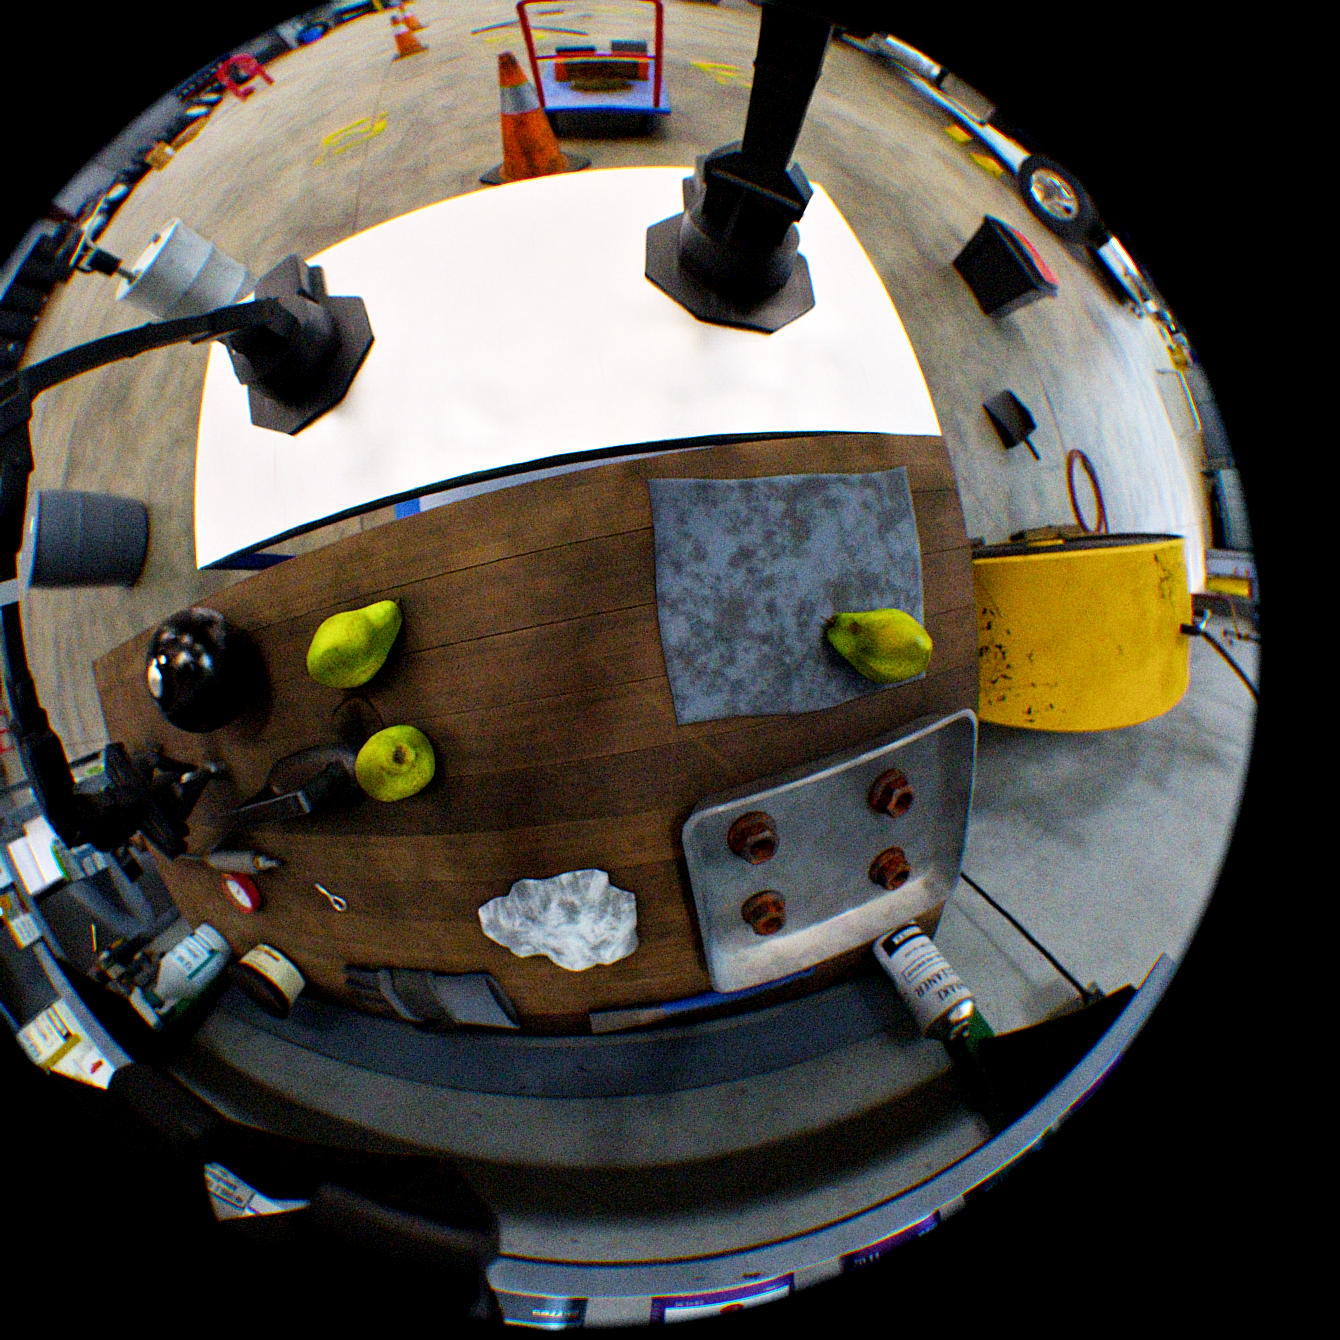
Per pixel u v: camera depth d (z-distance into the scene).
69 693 1.639
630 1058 0.376
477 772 0.368
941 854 0.320
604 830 0.365
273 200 1.094
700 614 0.335
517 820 0.370
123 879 0.539
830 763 0.313
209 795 0.413
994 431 1.010
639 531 0.333
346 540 0.354
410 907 0.397
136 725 0.421
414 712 0.366
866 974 0.397
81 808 0.189
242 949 0.460
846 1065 0.264
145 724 0.417
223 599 0.375
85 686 1.583
